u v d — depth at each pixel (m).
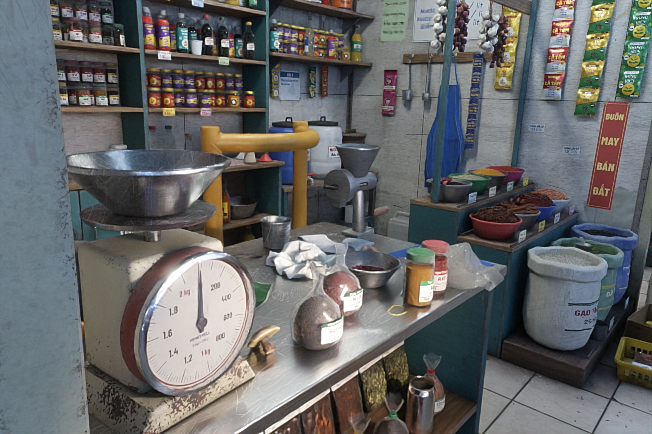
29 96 0.353
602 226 2.959
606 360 2.450
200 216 0.616
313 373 0.731
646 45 2.721
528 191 3.149
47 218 0.376
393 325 0.892
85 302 0.641
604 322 2.457
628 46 2.772
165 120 2.863
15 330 0.374
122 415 0.600
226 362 0.666
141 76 2.470
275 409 0.650
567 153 3.080
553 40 3.005
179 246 0.630
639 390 2.209
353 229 1.457
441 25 2.418
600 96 2.920
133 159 0.700
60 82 2.413
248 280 0.665
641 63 2.743
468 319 1.278
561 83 3.013
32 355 0.386
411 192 3.846
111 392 0.623
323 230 1.498
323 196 4.056
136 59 2.471
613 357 2.482
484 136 3.402
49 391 0.401
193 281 0.601
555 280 2.229
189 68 2.922
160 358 0.581
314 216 4.014
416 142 3.748
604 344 2.447
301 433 1.099
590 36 2.890
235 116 3.236
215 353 0.652
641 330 2.524
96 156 0.668
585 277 2.173
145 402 0.596
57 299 0.392
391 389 1.309
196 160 0.706
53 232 0.381
